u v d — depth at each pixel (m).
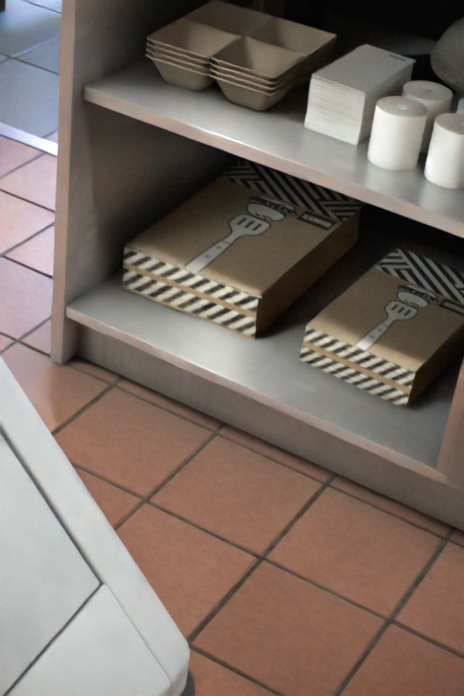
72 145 1.930
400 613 1.770
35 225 2.534
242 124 1.842
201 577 1.788
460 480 1.808
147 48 1.907
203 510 1.902
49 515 0.765
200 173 2.334
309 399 1.954
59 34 3.355
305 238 2.191
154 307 2.118
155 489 1.933
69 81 1.870
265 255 2.130
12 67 3.150
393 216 2.399
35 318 2.268
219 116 1.856
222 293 2.054
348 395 1.973
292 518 1.908
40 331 2.236
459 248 2.356
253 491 1.949
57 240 2.027
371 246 2.361
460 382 1.756
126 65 1.973
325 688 1.648
